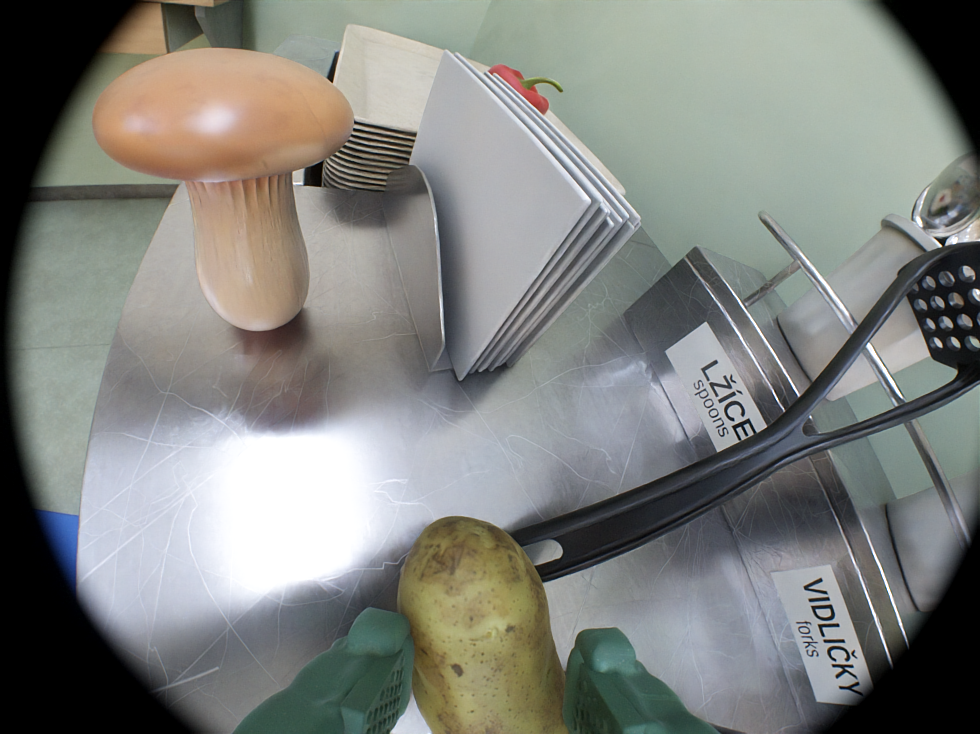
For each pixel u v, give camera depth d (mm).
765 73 277
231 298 99
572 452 180
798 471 161
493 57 836
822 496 146
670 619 141
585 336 245
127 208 822
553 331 232
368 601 98
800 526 155
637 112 452
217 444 102
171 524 78
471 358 153
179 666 55
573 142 417
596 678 57
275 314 118
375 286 183
